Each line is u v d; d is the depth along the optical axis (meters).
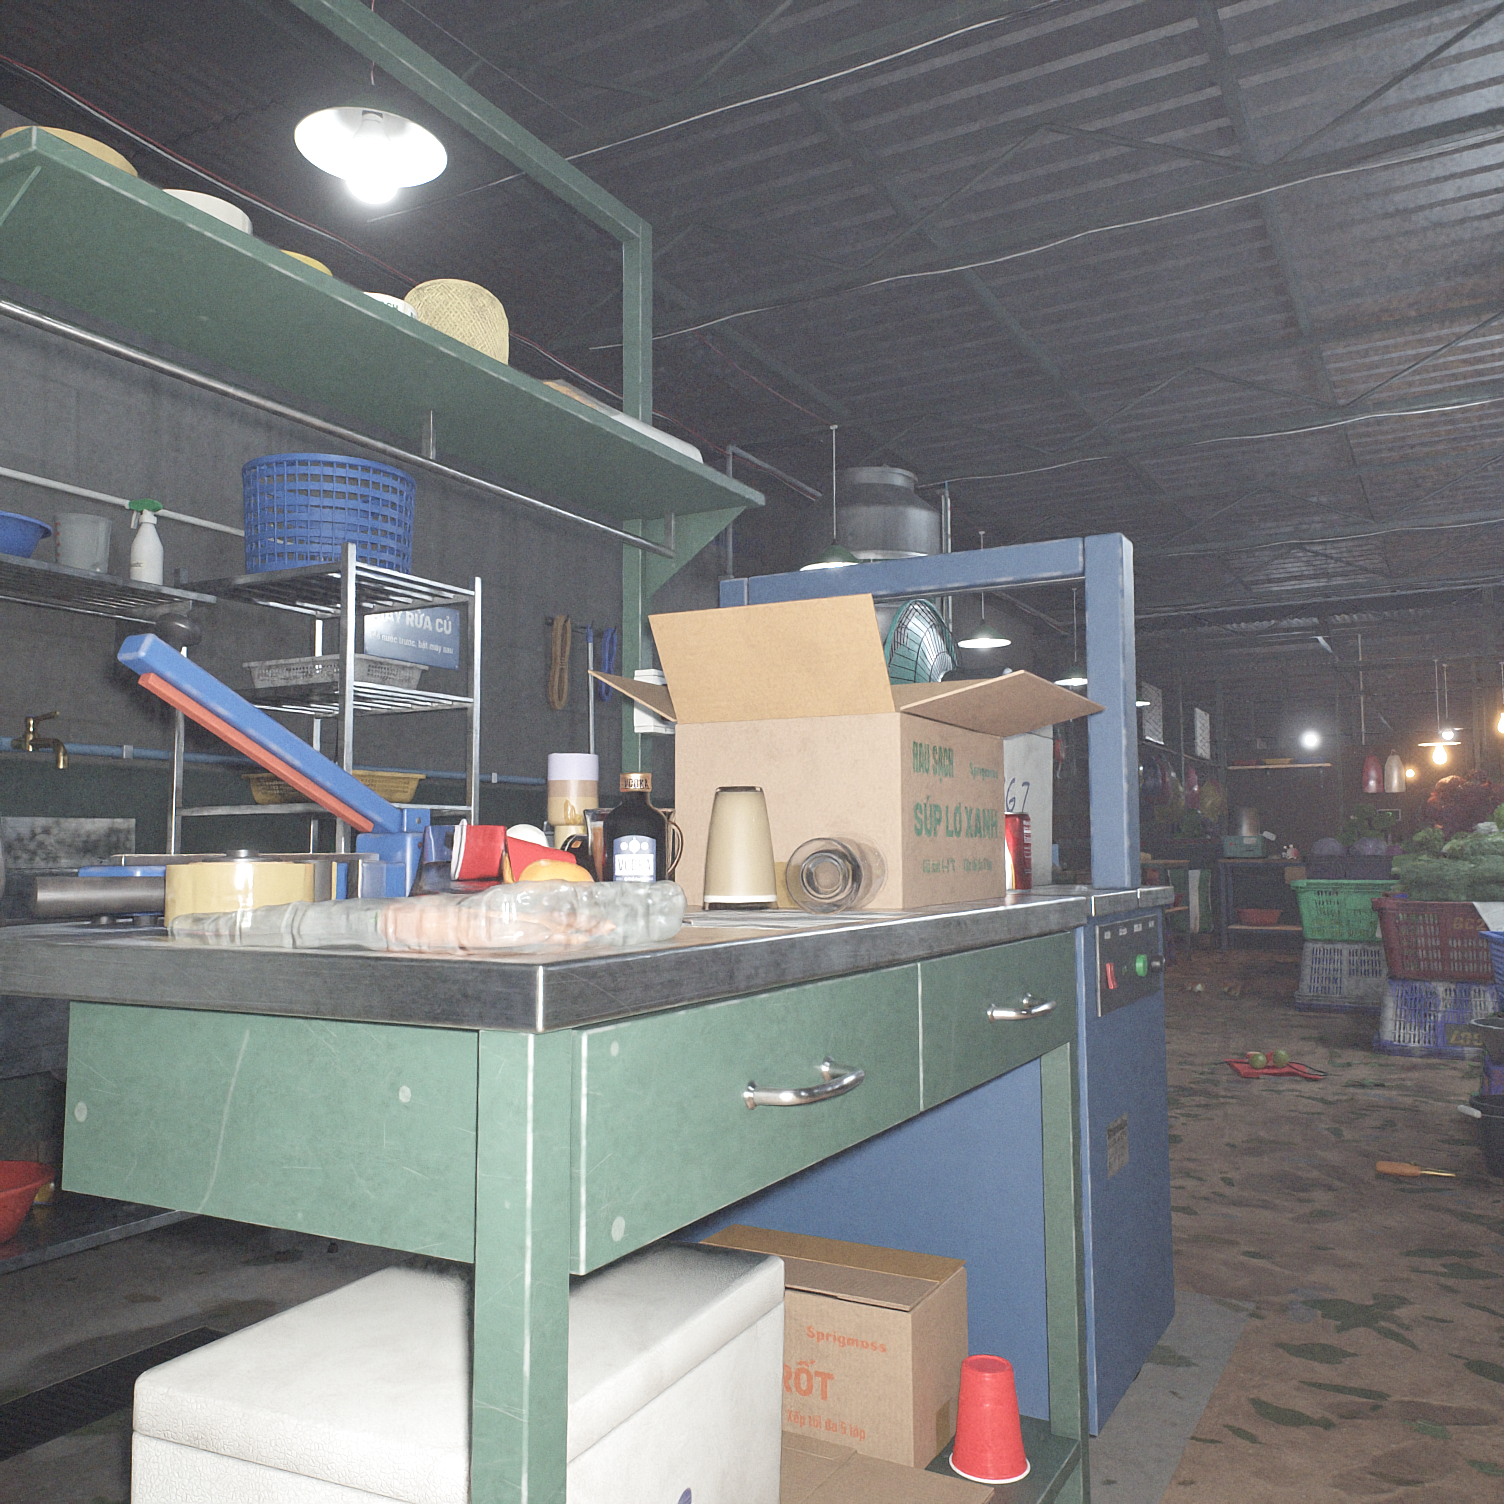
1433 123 4.253
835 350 6.074
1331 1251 2.909
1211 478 8.249
